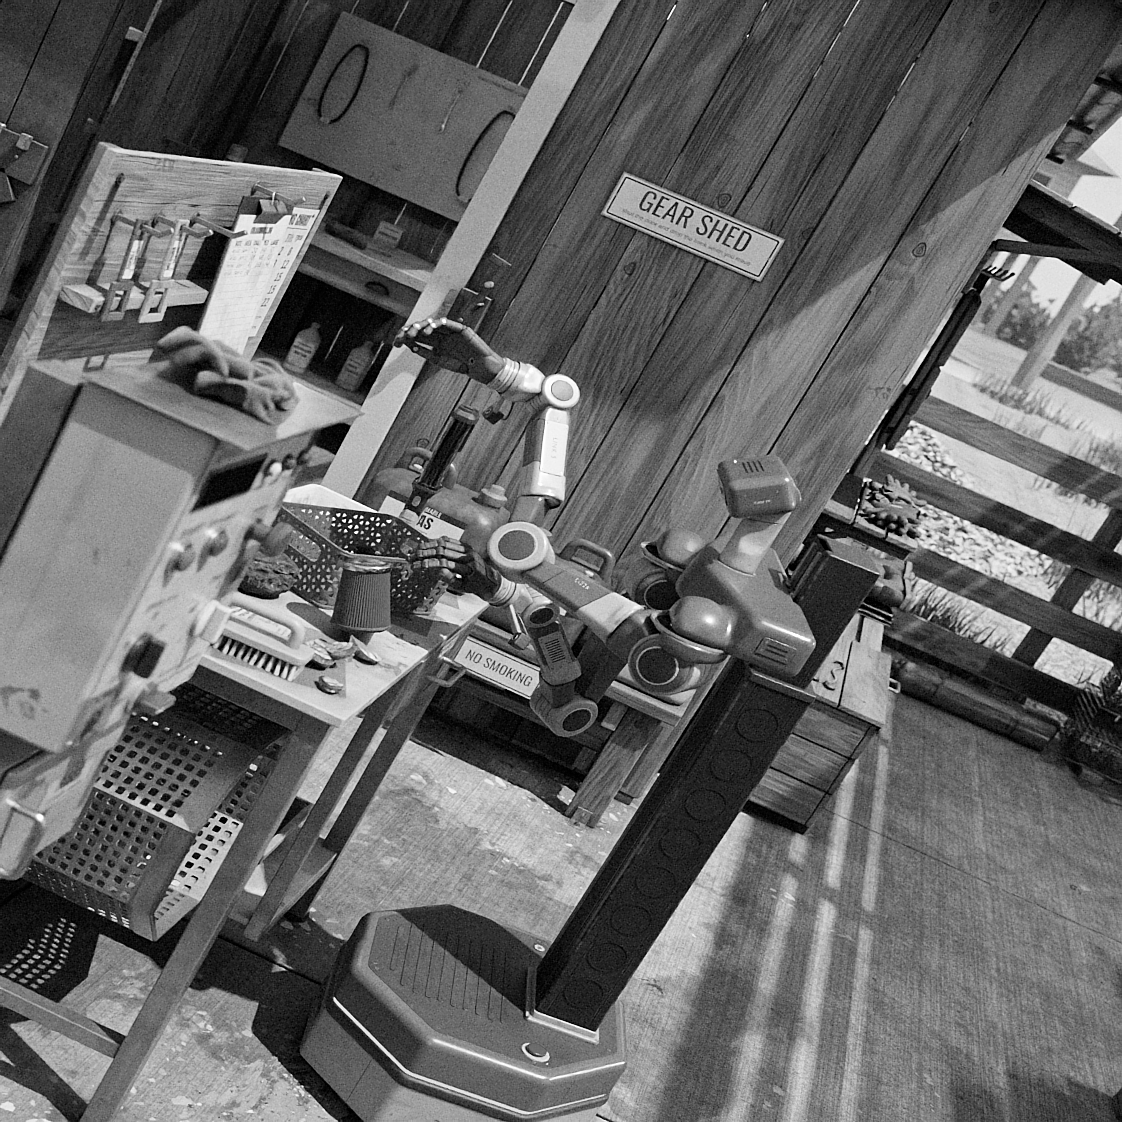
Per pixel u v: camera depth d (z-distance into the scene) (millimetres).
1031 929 5027
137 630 1647
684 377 4405
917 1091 3790
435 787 4301
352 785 4121
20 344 2337
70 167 7557
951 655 7343
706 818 2831
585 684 3045
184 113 7428
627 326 4404
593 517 4530
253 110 7370
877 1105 3658
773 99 4216
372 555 2963
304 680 2432
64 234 2317
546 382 2749
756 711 2769
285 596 2728
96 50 4447
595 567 4449
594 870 4211
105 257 2400
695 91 4245
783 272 4301
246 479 1682
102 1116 2586
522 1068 2805
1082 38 4056
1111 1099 4148
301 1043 2973
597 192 4343
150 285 2467
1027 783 6482
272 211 2743
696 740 2854
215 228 2598
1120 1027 4595
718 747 2790
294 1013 3119
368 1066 2847
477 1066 2790
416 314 4477
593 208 4354
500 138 7099
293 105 7333
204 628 1832
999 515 7176
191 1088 2800
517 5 7071
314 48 7263
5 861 1802
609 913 2890
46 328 2357
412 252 7379
